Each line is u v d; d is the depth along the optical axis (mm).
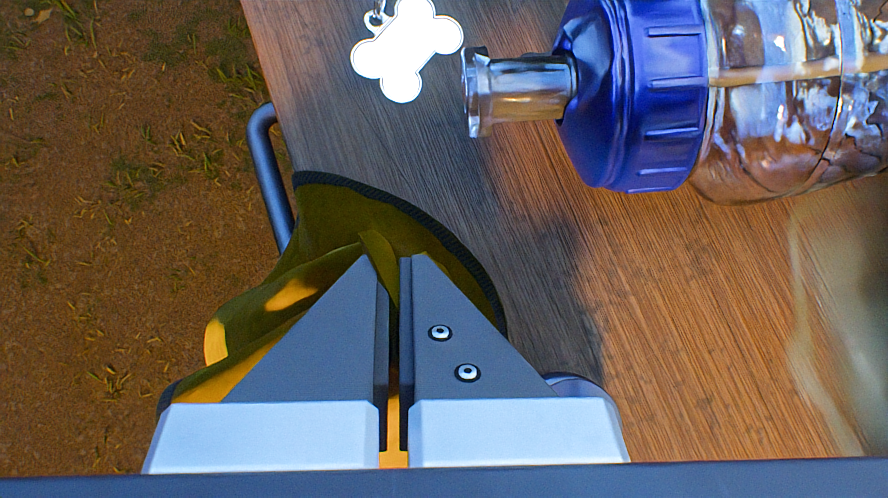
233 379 139
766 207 232
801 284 223
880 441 208
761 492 66
